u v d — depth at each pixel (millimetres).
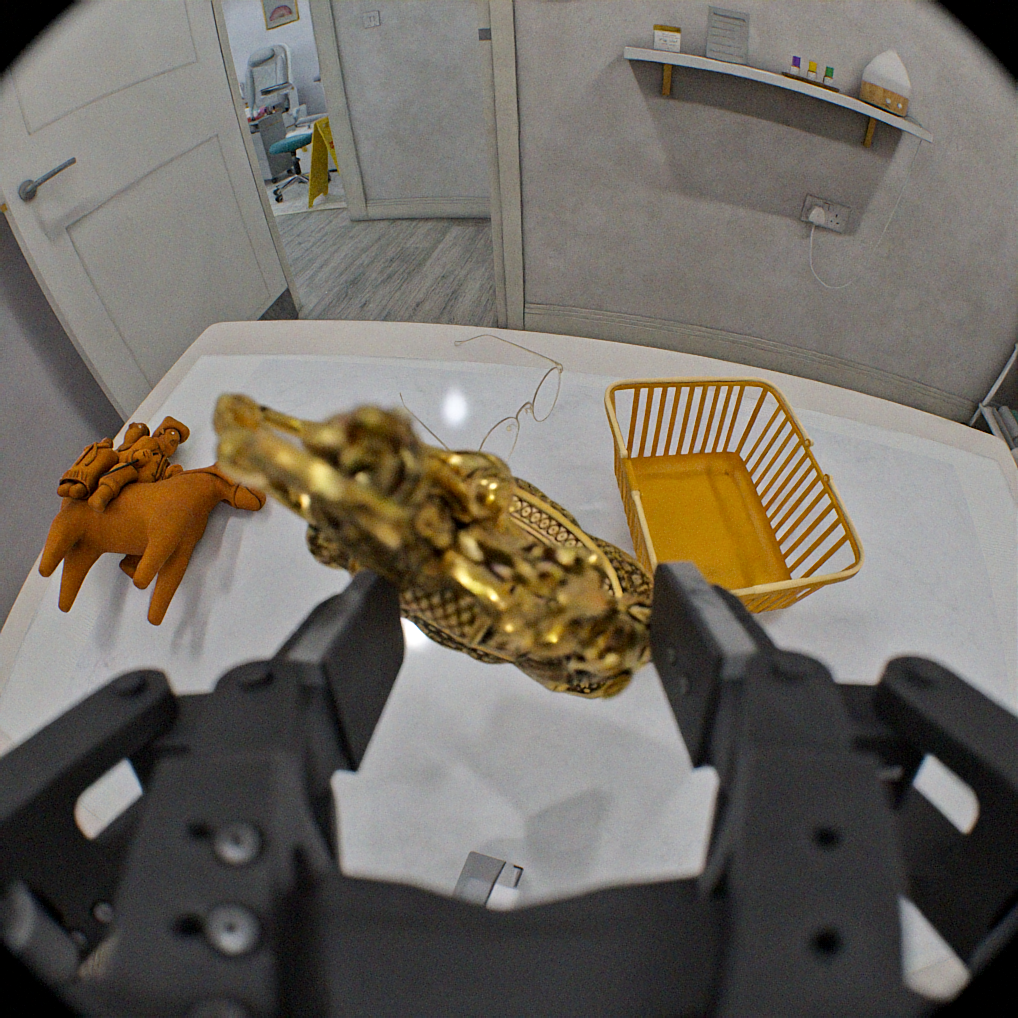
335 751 65
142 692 51
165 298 1139
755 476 384
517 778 263
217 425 77
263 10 3005
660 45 769
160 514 307
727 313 1445
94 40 494
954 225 885
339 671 67
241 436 63
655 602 95
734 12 663
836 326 1339
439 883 226
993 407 1197
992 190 725
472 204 2338
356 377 479
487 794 258
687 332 1537
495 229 1409
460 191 2300
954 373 1268
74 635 317
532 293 1581
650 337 1589
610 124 1054
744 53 735
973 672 261
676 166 1106
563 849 236
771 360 1515
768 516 360
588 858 232
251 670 56
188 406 479
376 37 1599
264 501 378
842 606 310
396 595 99
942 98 607
